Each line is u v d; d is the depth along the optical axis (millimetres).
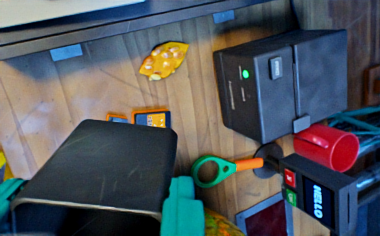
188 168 578
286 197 588
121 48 471
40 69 430
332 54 505
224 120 571
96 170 160
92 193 142
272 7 575
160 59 496
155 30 488
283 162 564
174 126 544
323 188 490
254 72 449
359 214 2278
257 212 681
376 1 2083
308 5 611
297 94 494
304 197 539
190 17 396
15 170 446
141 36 481
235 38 556
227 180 626
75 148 178
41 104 441
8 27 313
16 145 439
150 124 499
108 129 206
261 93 460
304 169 528
